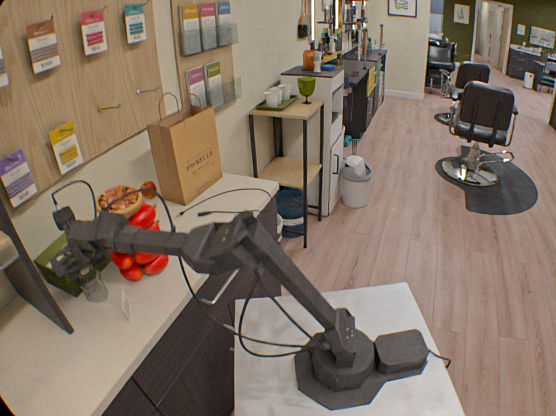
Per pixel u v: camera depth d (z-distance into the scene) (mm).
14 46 595
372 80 3589
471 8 7834
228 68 1594
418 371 662
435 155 3420
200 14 1269
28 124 699
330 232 2360
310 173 2114
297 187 1994
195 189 1137
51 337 628
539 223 2339
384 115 4532
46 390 510
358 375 609
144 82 1094
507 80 7621
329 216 2524
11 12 554
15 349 580
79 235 539
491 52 10454
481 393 1256
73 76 804
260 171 2222
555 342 1406
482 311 1680
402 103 5066
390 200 2691
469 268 1985
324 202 2451
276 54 2104
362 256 2138
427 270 1999
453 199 2682
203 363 925
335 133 2273
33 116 709
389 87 5391
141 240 534
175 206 1108
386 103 5044
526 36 7548
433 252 2138
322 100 1994
